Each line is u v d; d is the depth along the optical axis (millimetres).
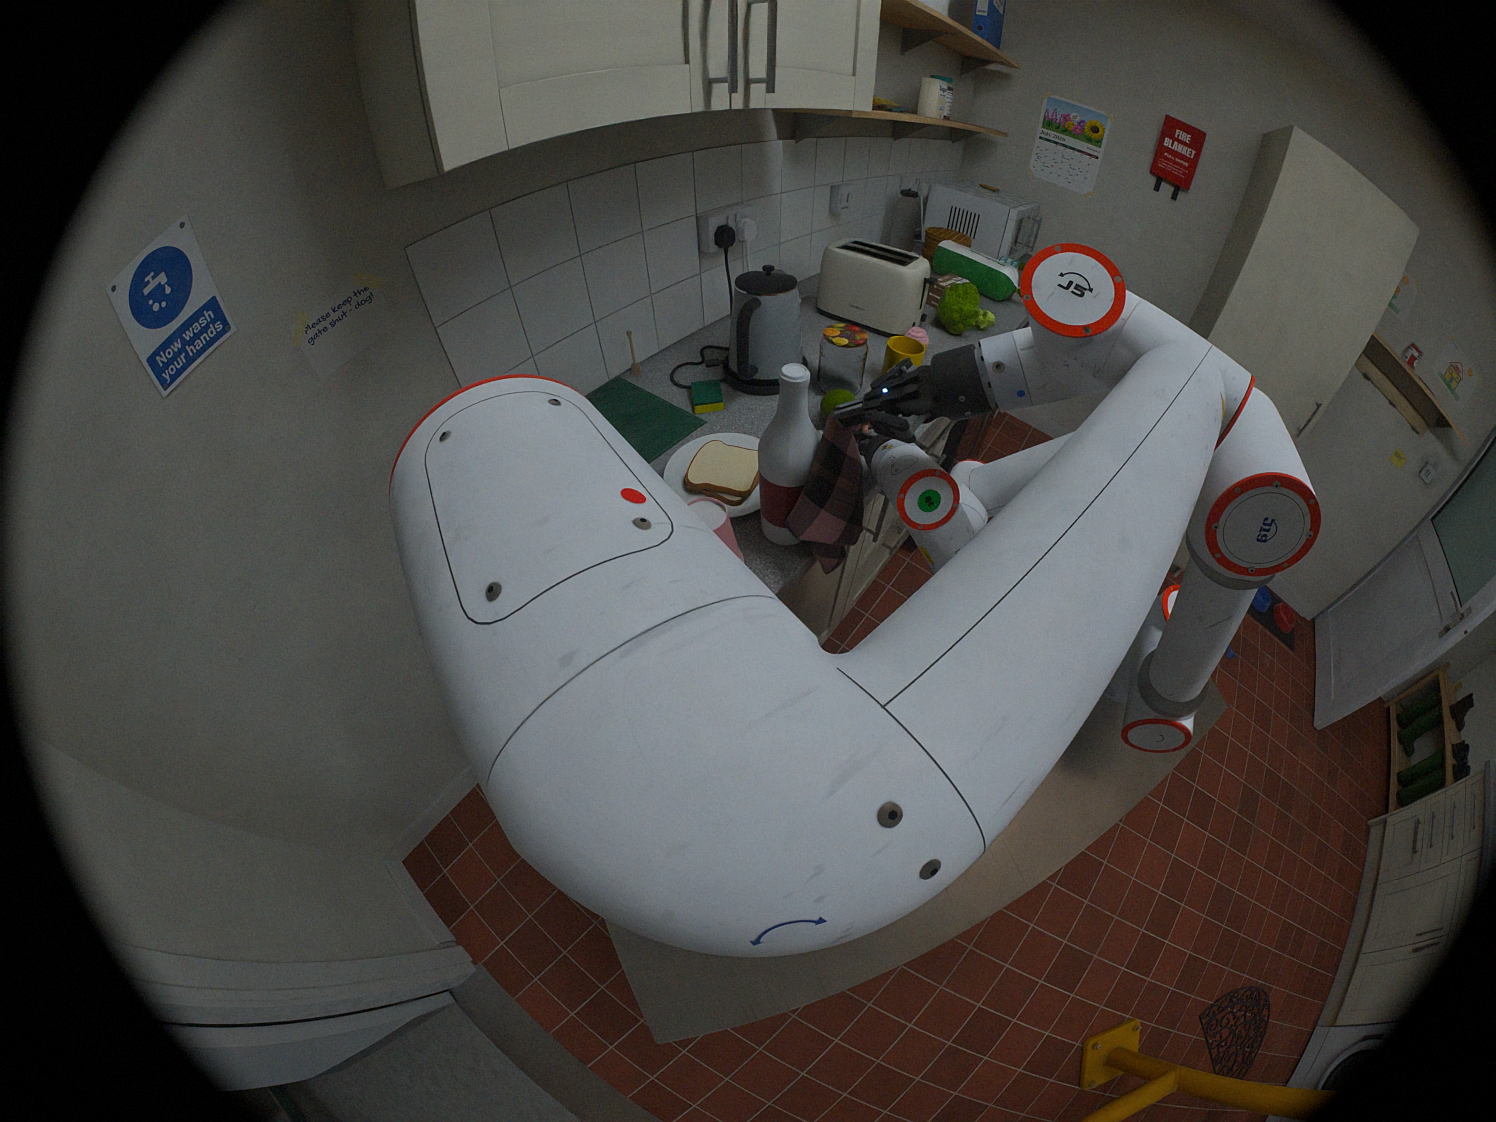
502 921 974
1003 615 121
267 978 224
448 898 982
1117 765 633
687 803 83
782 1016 877
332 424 503
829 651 1575
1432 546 690
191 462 299
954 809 93
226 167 146
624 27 274
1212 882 953
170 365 214
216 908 237
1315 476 1263
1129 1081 533
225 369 302
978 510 617
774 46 370
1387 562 1043
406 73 182
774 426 552
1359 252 449
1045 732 107
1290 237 637
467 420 144
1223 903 886
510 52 222
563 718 88
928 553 604
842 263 1001
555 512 120
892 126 1126
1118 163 1162
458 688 102
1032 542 137
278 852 542
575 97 304
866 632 1619
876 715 104
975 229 1426
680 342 1053
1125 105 948
